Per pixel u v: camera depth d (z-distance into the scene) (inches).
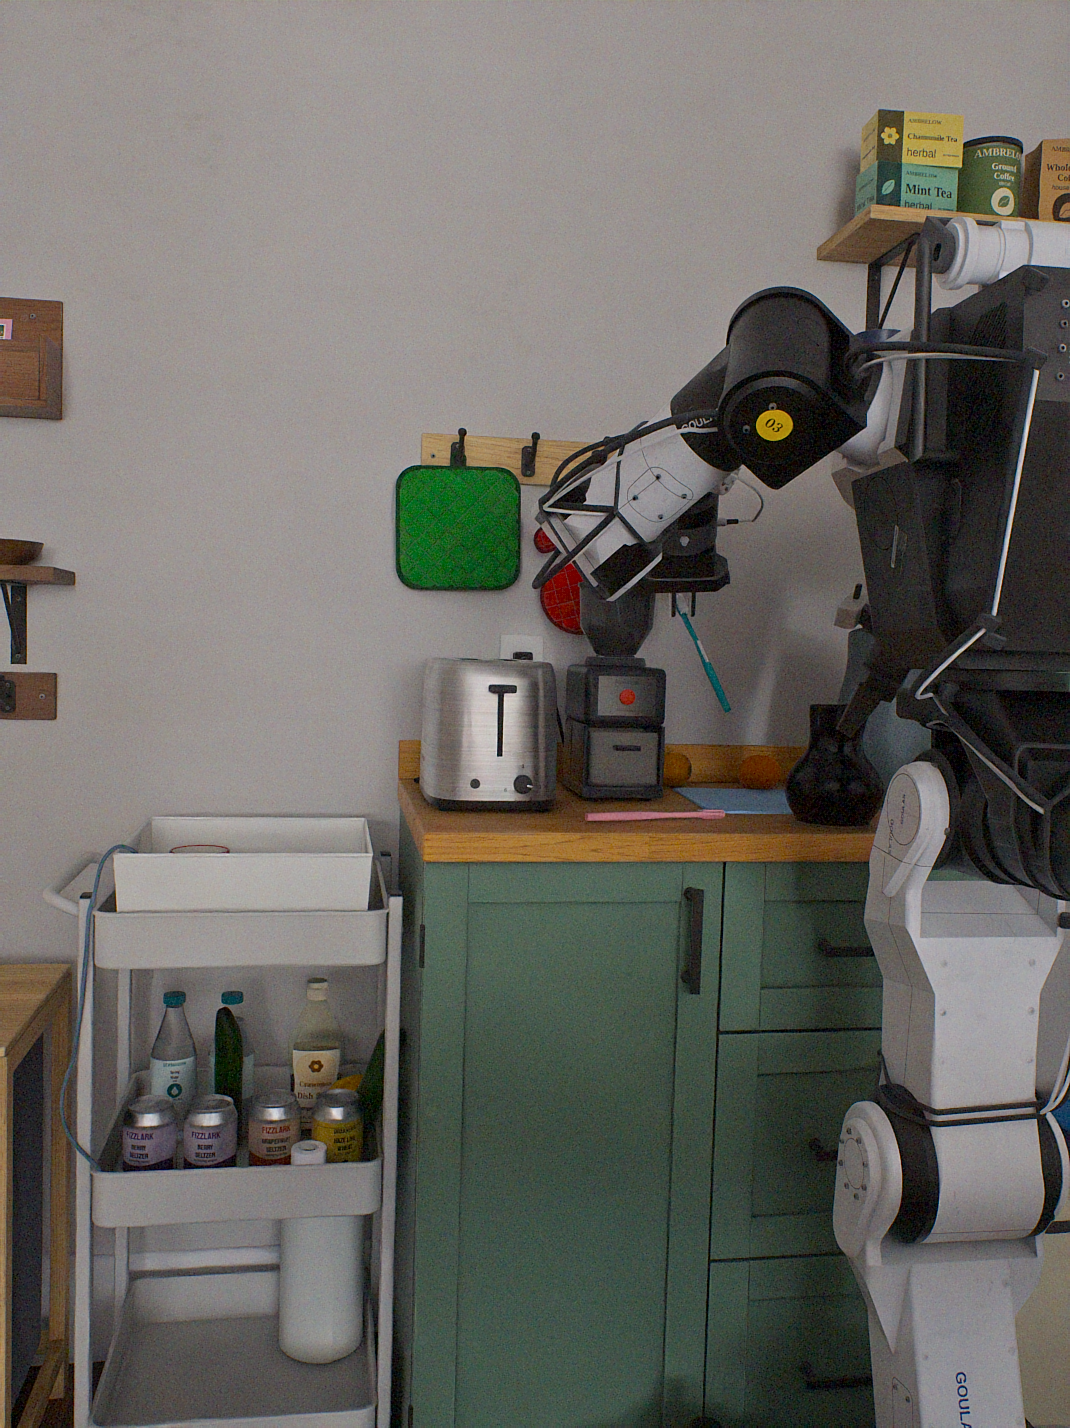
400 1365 63.26
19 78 68.40
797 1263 58.64
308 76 70.90
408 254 72.45
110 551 70.77
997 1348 45.01
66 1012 68.00
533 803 60.04
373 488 72.98
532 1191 56.58
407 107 71.91
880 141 70.16
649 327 75.07
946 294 78.04
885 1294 45.49
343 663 73.34
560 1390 57.42
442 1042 55.13
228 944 57.73
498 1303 56.66
